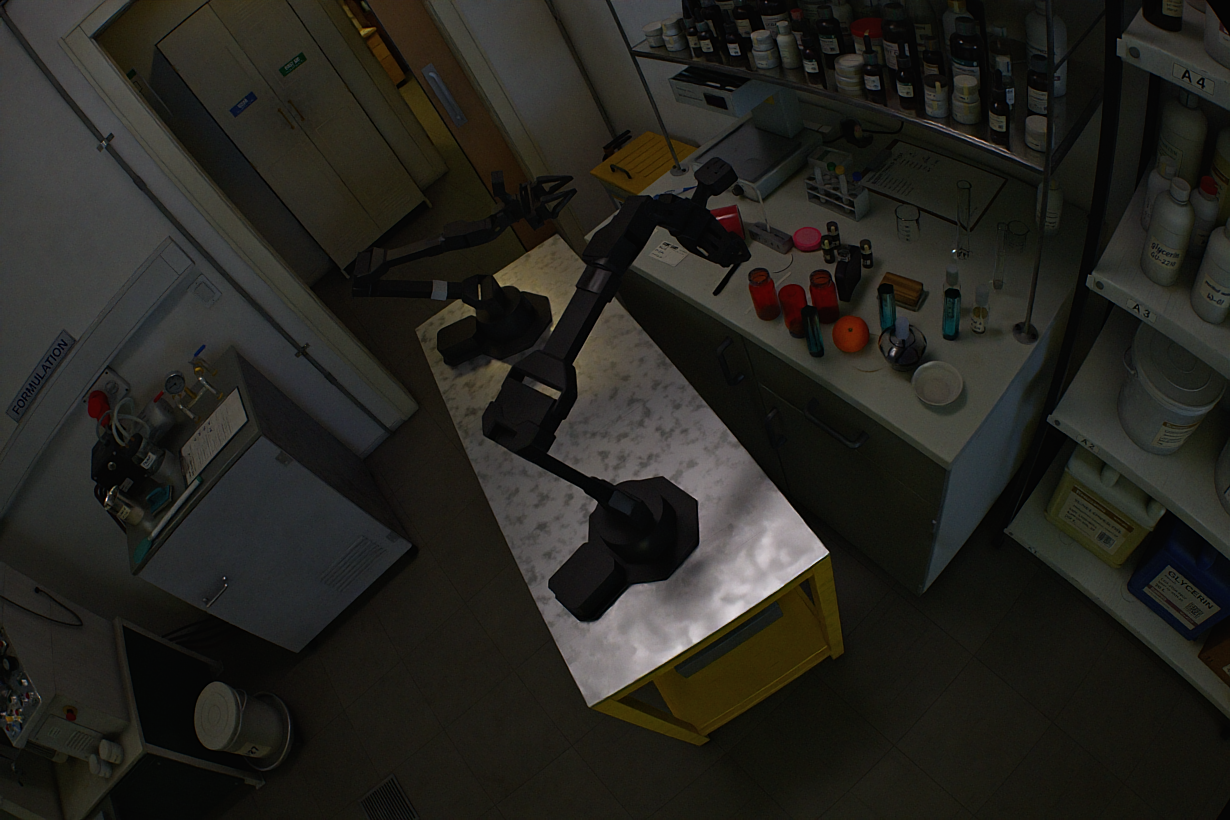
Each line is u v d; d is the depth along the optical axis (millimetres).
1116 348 1061
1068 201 1120
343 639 2292
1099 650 1318
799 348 1171
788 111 1384
